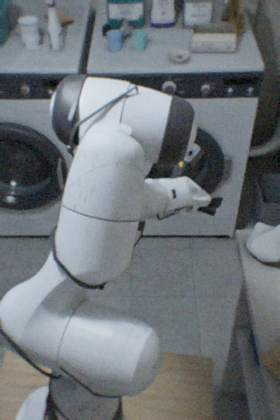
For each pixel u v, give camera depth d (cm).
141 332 66.8
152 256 249.7
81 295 71.8
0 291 235.4
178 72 191.2
